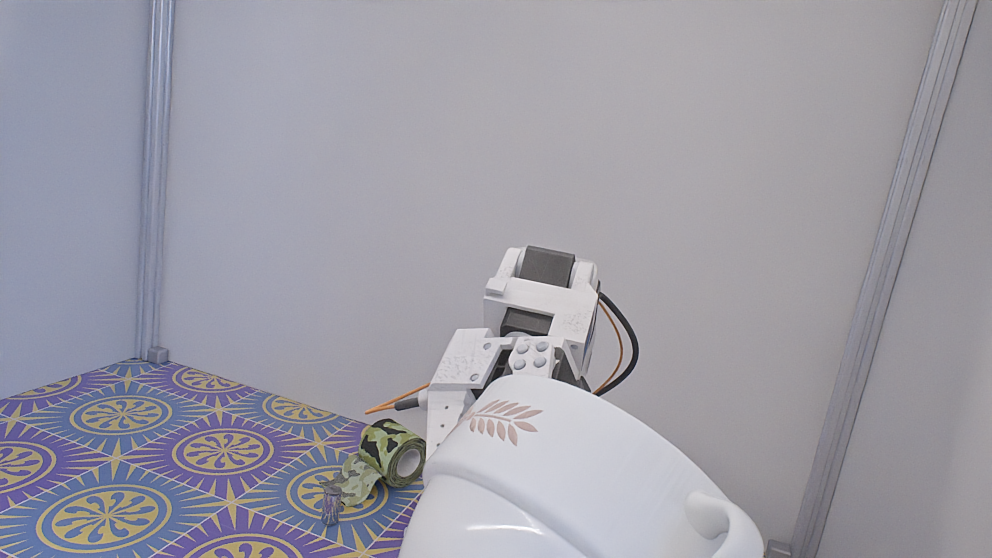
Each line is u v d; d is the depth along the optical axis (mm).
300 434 757
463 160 715
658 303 668
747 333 644
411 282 758
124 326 866
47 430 685
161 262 875
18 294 723
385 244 762
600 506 194
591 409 214
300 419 793
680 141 638
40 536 532
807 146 603
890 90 575
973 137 470
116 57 772
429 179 732
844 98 588
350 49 740
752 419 654
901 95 573
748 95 613
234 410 789
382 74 732
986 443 348
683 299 659
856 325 594
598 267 683
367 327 787
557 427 211
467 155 713
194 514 588
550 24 663
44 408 727
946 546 367
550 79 671
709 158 632
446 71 707
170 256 871
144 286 873
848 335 615
